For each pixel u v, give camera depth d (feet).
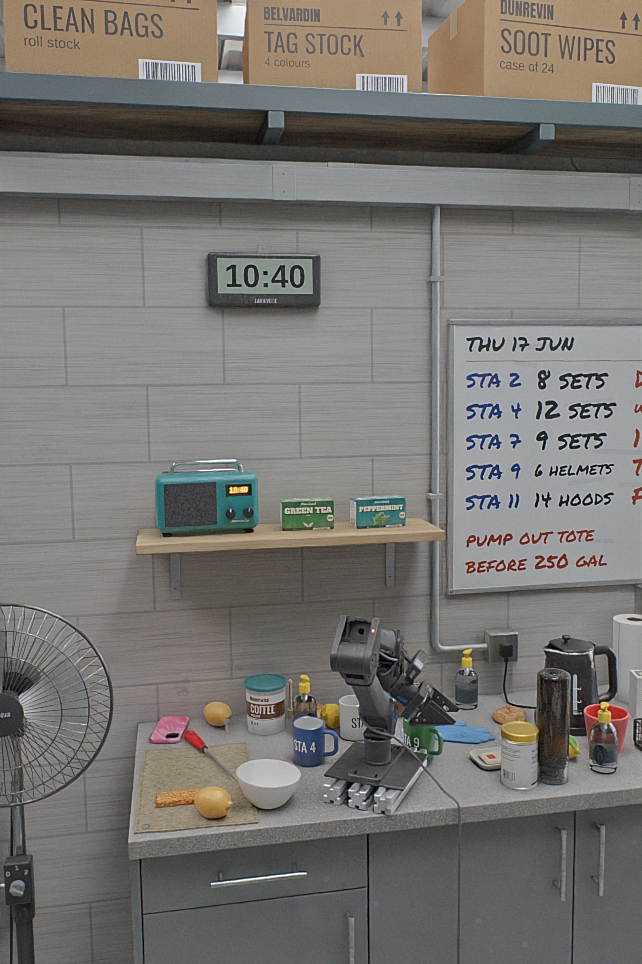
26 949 6.450
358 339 7.615
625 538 8.261
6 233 6.986
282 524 7.236
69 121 7.007
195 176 7.039
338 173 7.251
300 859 5.995
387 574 7.877
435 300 7.611
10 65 6.552
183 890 5.860
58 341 7.148
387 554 7.856
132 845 5.626
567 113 7.243
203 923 5.912
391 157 7.460
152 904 5.830
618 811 6.425
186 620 7.596
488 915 6.315
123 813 7.676
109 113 6.814
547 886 6.381
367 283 7.577
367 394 7.683
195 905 5.888
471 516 7.945
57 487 7.271
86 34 6.647
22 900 6.298
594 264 7.951
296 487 7.653
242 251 7.348
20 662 6.174
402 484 7.833
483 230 7.721
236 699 7.757
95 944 7.756
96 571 7.406
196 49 6.836
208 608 7.622
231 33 14.985
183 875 5.849
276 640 7.768
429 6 15.549
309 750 6.662
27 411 7.162
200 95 6.683
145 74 6.770
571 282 7.928
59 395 7.196
